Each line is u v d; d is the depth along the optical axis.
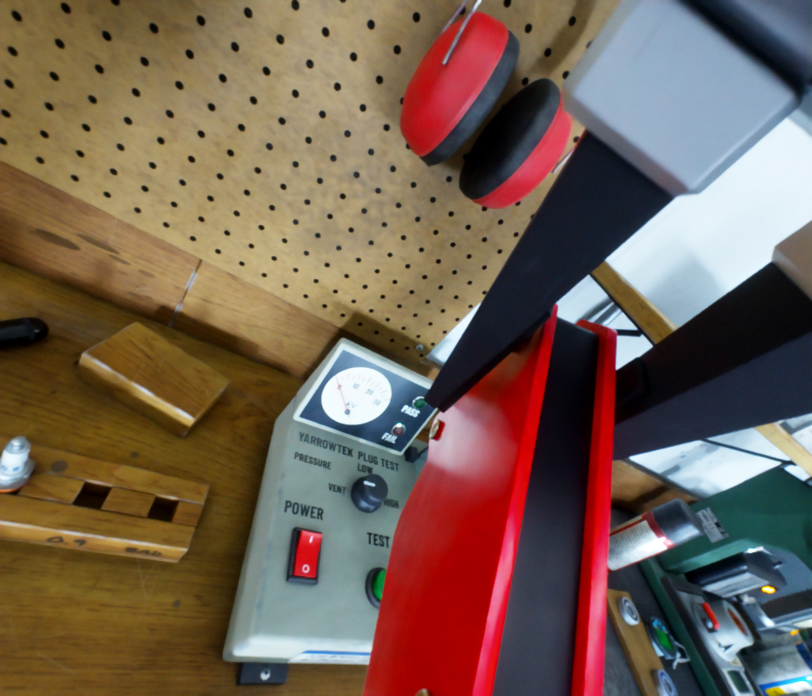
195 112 0.315
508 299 0.055
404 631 0.064
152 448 0.374
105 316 0.435
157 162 0.336
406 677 0.054
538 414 0.054
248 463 0.426
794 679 0.722
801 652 0.729
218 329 0.487
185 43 0.286
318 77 0.308
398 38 0.297
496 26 0.239
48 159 0.327
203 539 0.351
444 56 0.239
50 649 0.254
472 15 0.241
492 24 0.238
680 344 0.059
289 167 0.350
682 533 0.648
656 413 0.056
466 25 0.237
